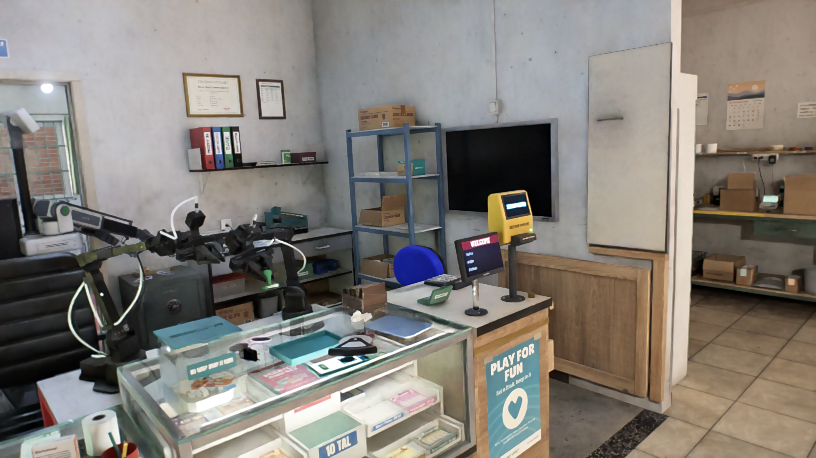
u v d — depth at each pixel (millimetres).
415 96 3797
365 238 4520
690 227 2990
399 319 1724
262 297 4378
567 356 3040
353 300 1818
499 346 1724
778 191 4515
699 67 4852
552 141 2945
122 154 3726
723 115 4758
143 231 3441
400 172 3681
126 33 3676
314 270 4706
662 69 2440
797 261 4479
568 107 2885
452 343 1566
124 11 3655
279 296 4380
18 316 2195
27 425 1969
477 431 1683
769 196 4387
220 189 4231
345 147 4554
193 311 3697
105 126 3638
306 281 4343
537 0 2933
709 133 4870
